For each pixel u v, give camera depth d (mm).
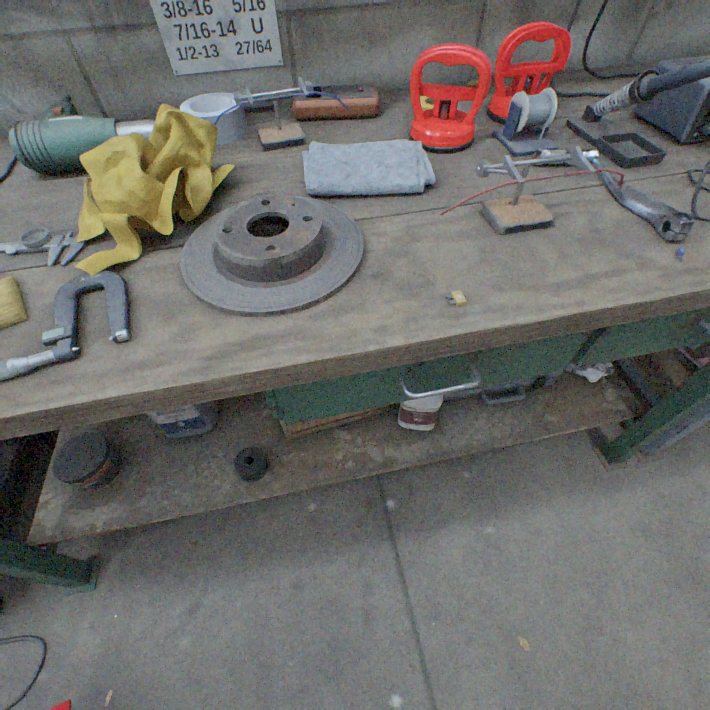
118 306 429
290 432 1016
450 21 788
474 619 965
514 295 441
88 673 921
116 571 1053
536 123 638
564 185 582
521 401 1099
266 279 452
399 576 1027
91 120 606
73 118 599
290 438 1042
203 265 475
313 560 1056
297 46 769
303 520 1121
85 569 1024
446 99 624
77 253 507
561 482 1168
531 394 1112
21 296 462
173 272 483
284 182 611
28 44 688
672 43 910
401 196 576
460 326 414
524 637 940
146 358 399
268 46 756
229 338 413
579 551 1052
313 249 459
